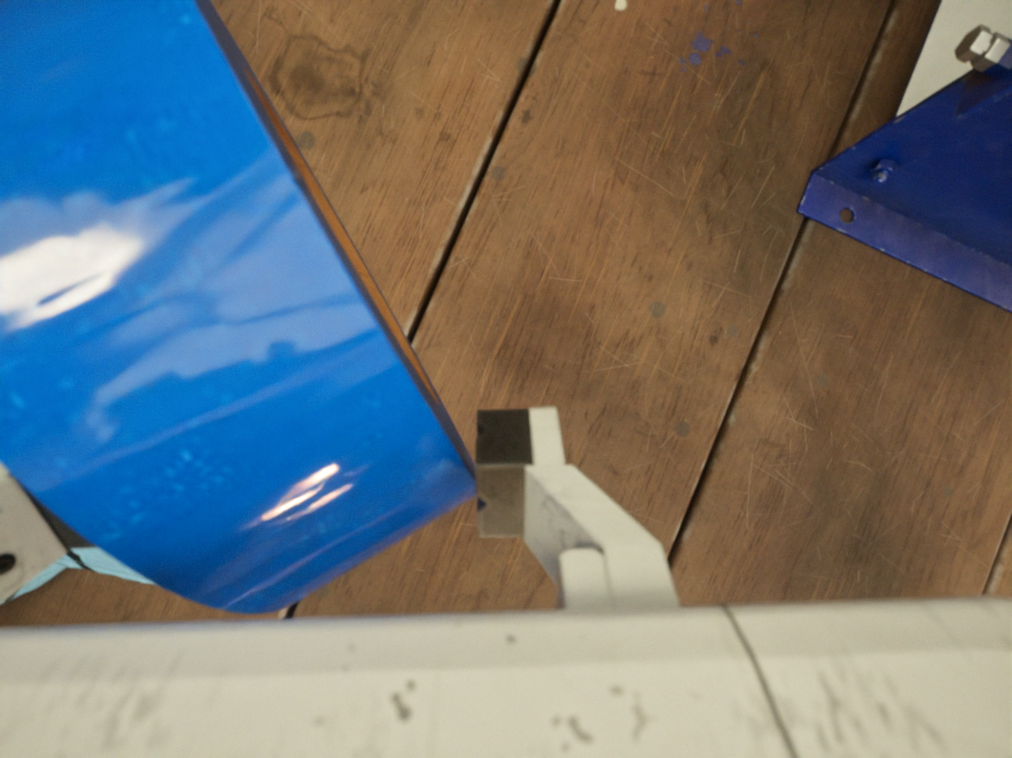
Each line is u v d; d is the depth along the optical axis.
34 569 0.090
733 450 0.394
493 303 0.381
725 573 0.392
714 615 0.057
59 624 0.355
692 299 0.393
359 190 0.375
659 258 0.392
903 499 0.404
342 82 0.376
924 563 0.404
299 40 0.374
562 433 0.384
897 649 0.054
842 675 0.051
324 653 0.053
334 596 0.369
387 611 0.372
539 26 0.389
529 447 0.091
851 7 0.407
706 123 0.397
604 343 0.387
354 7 0.377
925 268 0.404
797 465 0.398
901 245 0.403
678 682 0.051
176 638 0.054
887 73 0.409
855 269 0.404
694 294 0.394
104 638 0.054
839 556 0.399
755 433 0.395
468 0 0.384
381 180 0.377
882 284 0.406
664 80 0.395
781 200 0.400
